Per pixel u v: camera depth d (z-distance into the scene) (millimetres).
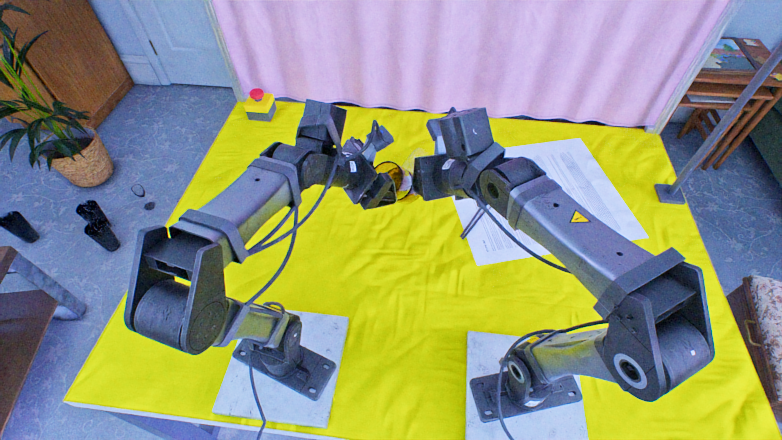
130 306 429
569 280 914
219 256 433
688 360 395
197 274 407
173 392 767
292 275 921
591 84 1148
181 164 2241
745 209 2053
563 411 731
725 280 1805
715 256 1882
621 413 746
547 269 931
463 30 1080
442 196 701
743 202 2081
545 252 958
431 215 1026
